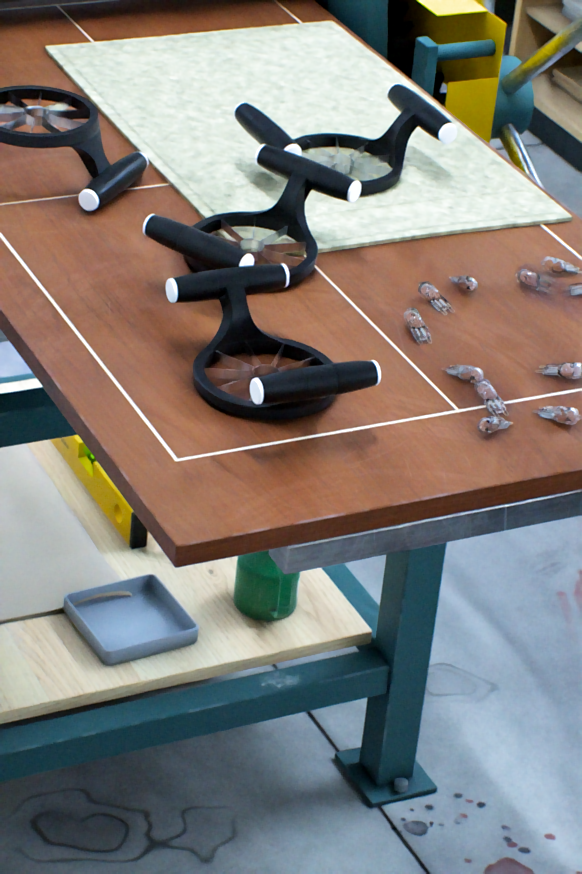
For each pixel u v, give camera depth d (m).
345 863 2.692
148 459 1.757
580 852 2.745
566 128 4.344
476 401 1.875
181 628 2.708
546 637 3.109
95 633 2.685
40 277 1.992
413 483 1.760
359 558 1.745
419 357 1.930
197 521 1.690
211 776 2.803
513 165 2.278
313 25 2.538
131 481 1.728
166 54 2.431
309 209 2.143
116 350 1.895
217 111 2.316
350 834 2.736
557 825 2.782
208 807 2.755
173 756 2.829
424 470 1.778
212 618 2.736
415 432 1.825
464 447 1.812
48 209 2.105
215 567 2.827
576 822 2.790
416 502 1.742
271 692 2.656
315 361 1.894
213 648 2.686
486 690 2.998
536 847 2.745
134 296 1.977
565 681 3.029
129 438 1.780
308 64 2.442
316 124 2.310
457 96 2.513
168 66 2.404
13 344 1.922
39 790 2.755
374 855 2.708
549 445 1.826
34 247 2.039
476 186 2.218
